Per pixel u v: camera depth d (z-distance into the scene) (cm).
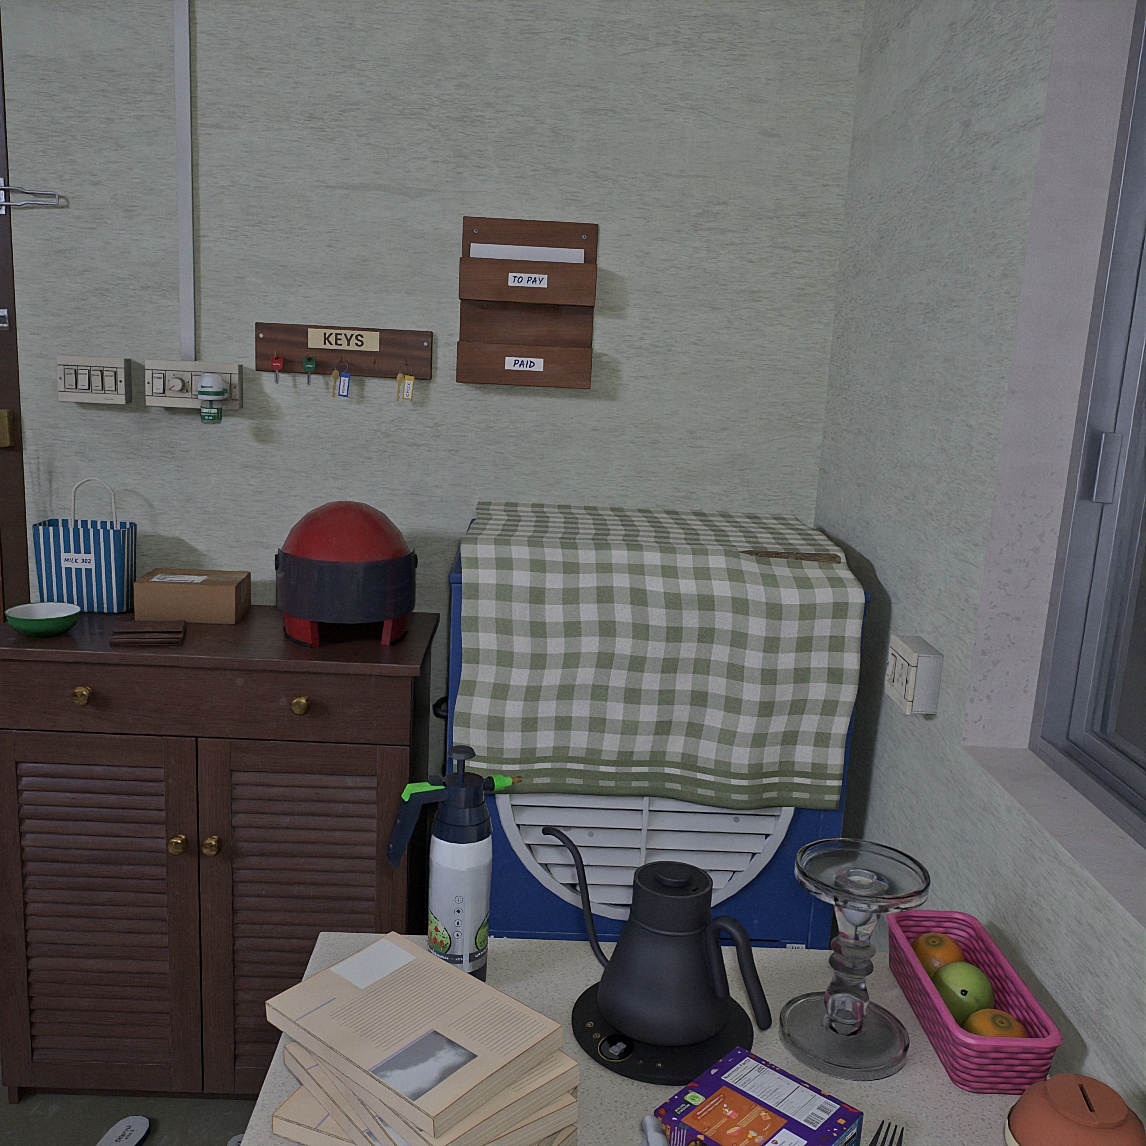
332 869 196.1
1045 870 117.2
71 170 205.0
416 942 127.3
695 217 208.9
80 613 207.6
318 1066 96.3
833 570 171.8
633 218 208.8
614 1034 109.5
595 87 203.8
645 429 217.1
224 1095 210.4
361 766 191.9
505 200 207.6
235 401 210.2
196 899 196.4
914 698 149.8
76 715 188.9
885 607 174.2
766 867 177.7
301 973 200.3
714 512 207.3
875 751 175.9
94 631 196.5
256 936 198.5
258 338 210.8
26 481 216.7
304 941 199.6
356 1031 91.8
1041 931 117.4
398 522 219.9
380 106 203.7
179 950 198.4
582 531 183.3
